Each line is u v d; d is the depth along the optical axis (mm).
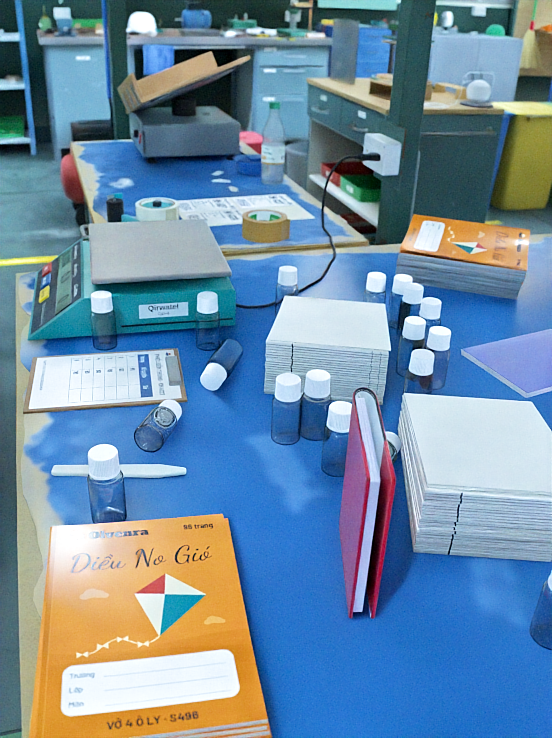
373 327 1084
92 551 680
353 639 663
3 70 5550
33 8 5407
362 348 998
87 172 2118
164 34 5311
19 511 803
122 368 1087
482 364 1133
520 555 758
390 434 907
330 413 846
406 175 1708
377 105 2845
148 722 527
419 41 1561
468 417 889
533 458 792
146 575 658
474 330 1257
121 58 3485
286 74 5494
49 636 588
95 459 743
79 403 996
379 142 1651
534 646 661
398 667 637
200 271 1174
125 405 1000
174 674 566
